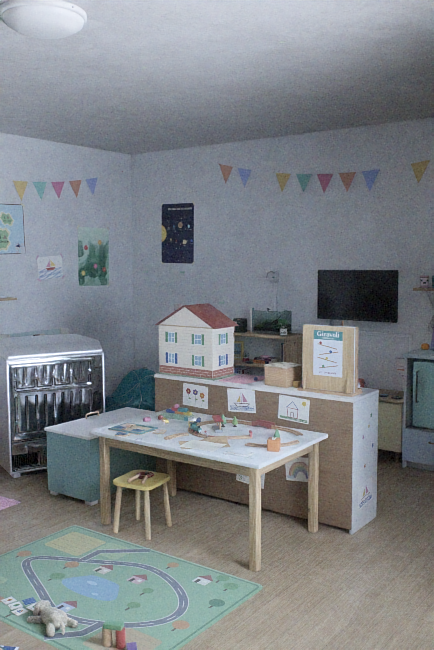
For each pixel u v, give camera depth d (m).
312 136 6.052
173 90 4.525
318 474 4.113
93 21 3.202
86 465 4.486
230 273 6.680
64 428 4.675
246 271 6.569
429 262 5.532
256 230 6.467
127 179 7.288
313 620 3.073
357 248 5.886
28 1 2.905
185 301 7.035
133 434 4.039
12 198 6.130
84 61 3.850
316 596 3.291
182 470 4.737
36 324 6.417
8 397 4.999
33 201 6.317
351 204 5.887
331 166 5.968
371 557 3.716
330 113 5.270
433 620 3.069
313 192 6.089
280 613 3.135
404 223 5.628
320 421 4.077
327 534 4.027
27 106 4.979
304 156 6.113
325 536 3.998
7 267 6.125
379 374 5.858
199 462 3.723
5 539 3.977
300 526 4.149
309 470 4.033
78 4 2.987
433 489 4.799
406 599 3.258
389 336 5.779
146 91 4.548
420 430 5.183
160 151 7.073
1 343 5.191
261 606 3.199
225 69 4.027
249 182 6.471
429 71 4.091
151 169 7.163
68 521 4.245
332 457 4.048
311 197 6.104
